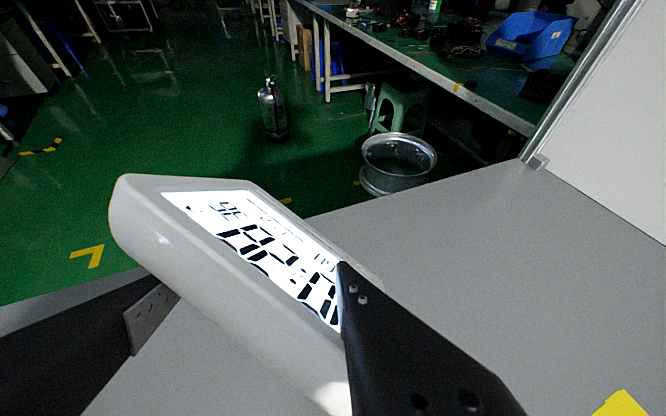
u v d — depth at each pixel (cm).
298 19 315.2
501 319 36.0
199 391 29.2
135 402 28.3
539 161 59.9
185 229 8.7
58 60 267.0
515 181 58.0
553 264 42.7
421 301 37.5
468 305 37.3
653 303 38.4
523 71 105.5
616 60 45.8
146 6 599.4
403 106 174.7
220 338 33.1
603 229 48.6
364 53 387.5
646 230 48.0
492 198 53.7
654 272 42.2
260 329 8.7
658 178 44.8
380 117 210.5
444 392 5.5
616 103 47.3
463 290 38.9
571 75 50.0
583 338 34.5
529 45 108.7
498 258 43.2
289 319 8.4
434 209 50.9
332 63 295.0
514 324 35.6
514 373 31.4
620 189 49.9
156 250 8.9
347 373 7.7
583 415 28.7
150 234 8.8
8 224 139.5
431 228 47.4
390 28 154.9
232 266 8.6
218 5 639.3
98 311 7.9
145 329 8.9
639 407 29.4
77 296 36.4
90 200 154.1
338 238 45.1
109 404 28.1
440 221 48.7
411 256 42.9
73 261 124.9
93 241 133.5
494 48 120.7
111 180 167.4
